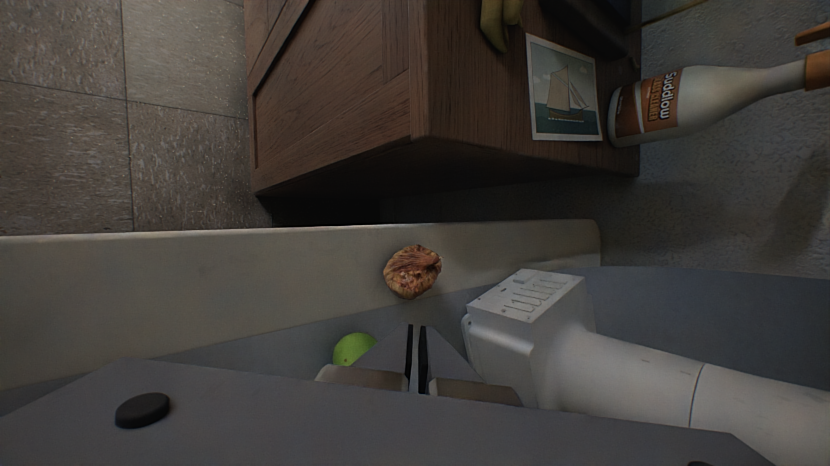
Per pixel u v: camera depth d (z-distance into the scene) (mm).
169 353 180
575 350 283
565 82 344
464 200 814
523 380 281
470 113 255
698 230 452
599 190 555
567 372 278
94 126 687
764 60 395
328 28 406
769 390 200
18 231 626
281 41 547
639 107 381
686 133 361
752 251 410
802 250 377
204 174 811
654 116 368
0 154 610
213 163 823
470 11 252
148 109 741
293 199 949
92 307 160
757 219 405
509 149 287
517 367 282
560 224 445
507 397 71
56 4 649
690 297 431
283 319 218
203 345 190
